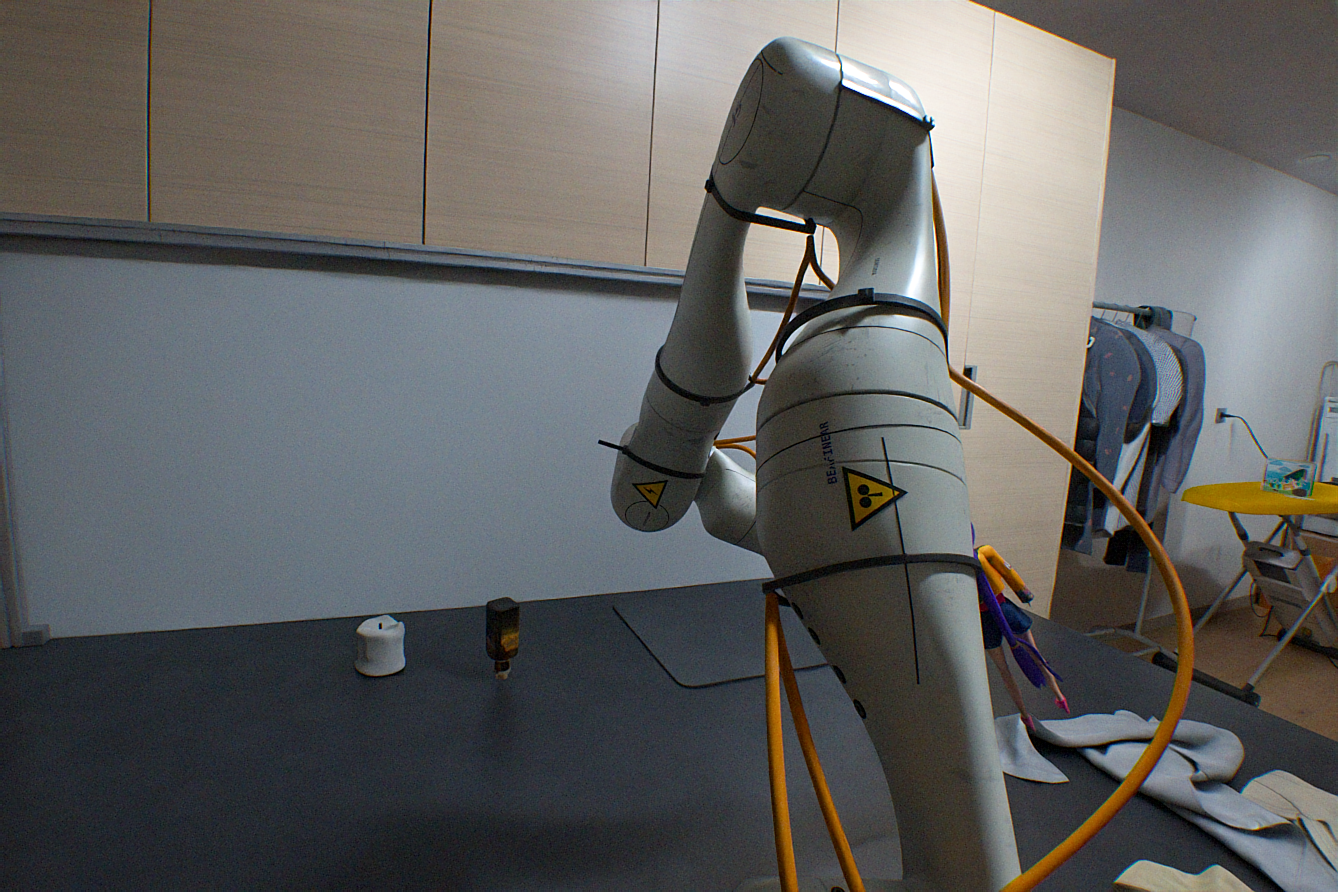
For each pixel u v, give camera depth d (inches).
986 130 67.55
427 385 47.42
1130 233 114.11
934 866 8.85
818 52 13.57
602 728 35.56
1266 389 140.69
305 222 45.08
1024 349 74.17
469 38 47.35
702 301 17.14
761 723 36.85
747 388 19.90
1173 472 97.69
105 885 22.32
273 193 44.04
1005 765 33.31
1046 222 72.77
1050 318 75.17
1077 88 71.92
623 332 52.58
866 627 9.58
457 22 46.86
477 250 46.27
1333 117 101.53
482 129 48.69
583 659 43.46
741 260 16.82
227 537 43.71
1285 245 136.16
